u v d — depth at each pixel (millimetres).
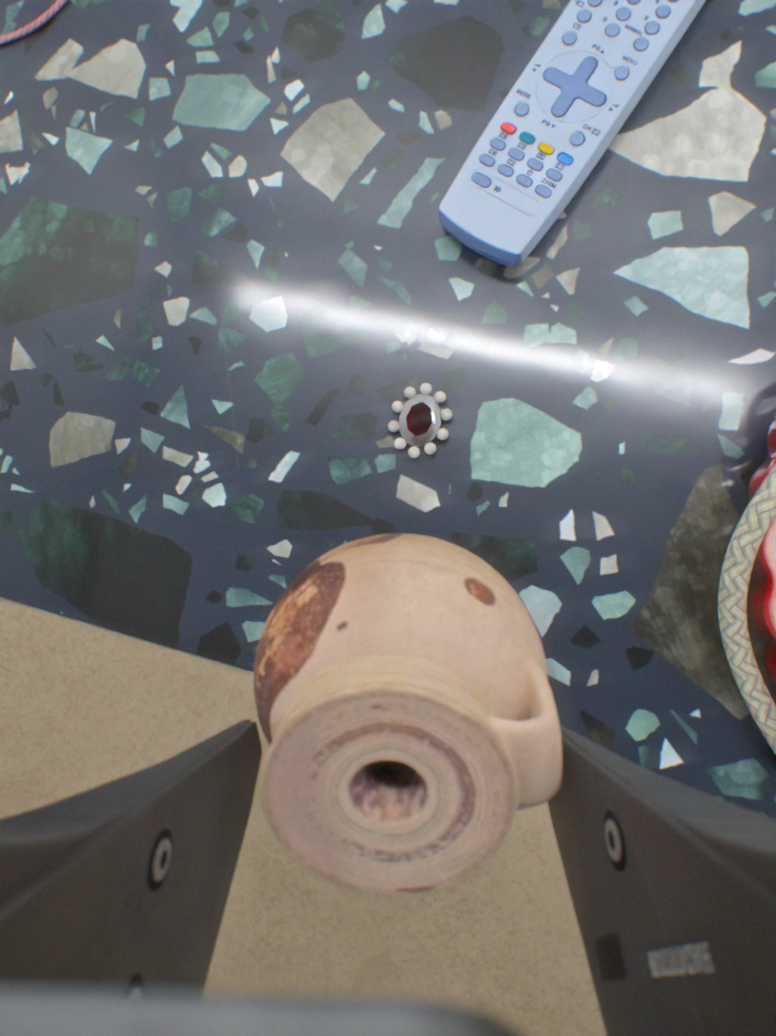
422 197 351
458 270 345
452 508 335
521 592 327
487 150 325
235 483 353
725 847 68
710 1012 70
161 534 357
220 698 347
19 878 59
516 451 333
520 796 113
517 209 320
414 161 353
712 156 331
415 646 119
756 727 307
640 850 88
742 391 320
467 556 138
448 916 322
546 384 334
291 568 345
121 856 77
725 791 307
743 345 321
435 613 122
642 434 325
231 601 348
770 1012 59
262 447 353
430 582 125
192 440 359
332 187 359
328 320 353
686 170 332
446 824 113
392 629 120
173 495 358
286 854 336
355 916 328
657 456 323
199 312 364
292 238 360
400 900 326
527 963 315
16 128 390
